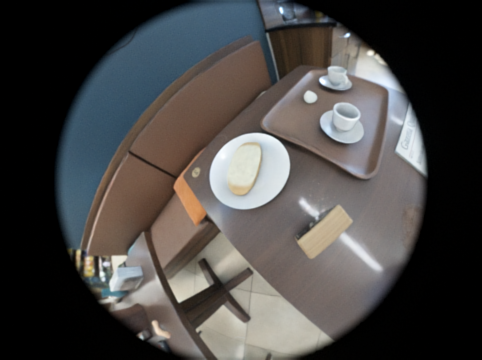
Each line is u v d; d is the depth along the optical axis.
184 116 0.565
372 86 0.219
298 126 0.284
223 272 0.895
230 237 0.253
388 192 0.148
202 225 0.630
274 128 0.309
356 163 0.195
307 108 0.294
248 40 0.487
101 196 0.471
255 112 0.371
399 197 0.132
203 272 0.891
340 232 0.111
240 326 0.630
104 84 0.264
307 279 0.163
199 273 0.963
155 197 0.725
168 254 0.645
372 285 0.105
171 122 0.538
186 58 0.431
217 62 0.472
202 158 0.380
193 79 0.472
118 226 0.593
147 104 0.466
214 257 0.980
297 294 0.157
